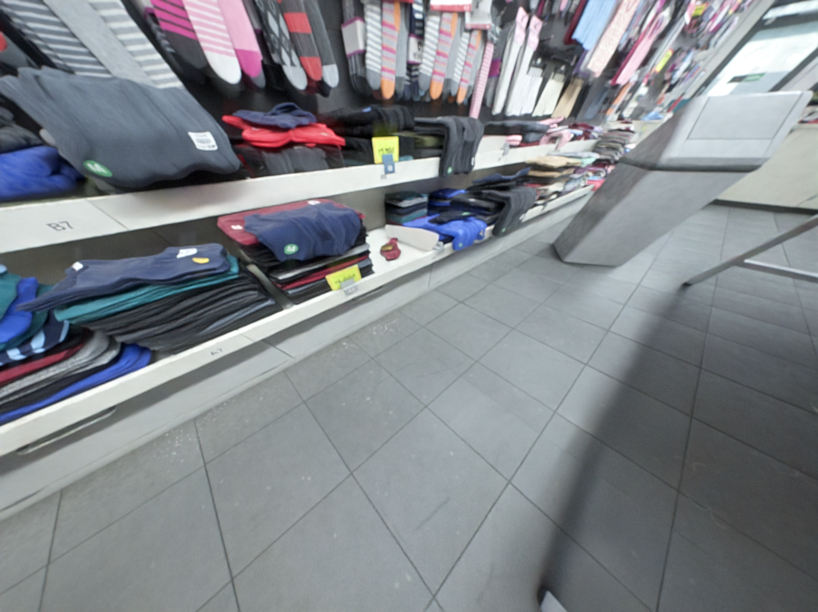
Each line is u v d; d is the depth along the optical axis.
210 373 0.541
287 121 0.496
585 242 1.144
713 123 0.730
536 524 0.445
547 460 0.529
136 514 0.467
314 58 0.565
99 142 0.293
